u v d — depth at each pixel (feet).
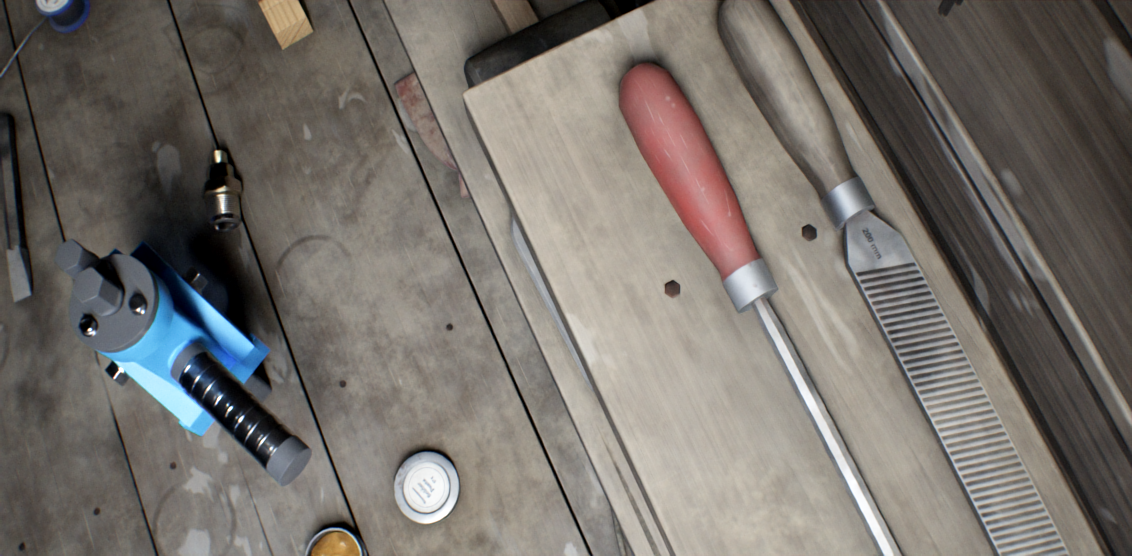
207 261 3.177
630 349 1.260
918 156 1.247
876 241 1.248
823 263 1.285
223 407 2.327
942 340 1.213
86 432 3.021
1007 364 1.237
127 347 2.138
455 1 2.294
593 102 1.364
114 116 3.350
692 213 1.242
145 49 3.426
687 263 1.291
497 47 2.056
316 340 3.087
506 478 2.942
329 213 3.212
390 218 3.200
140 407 3.040
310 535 2.909
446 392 3.025
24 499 2.962
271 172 3.263
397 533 2.904
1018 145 1.024
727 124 1.348
